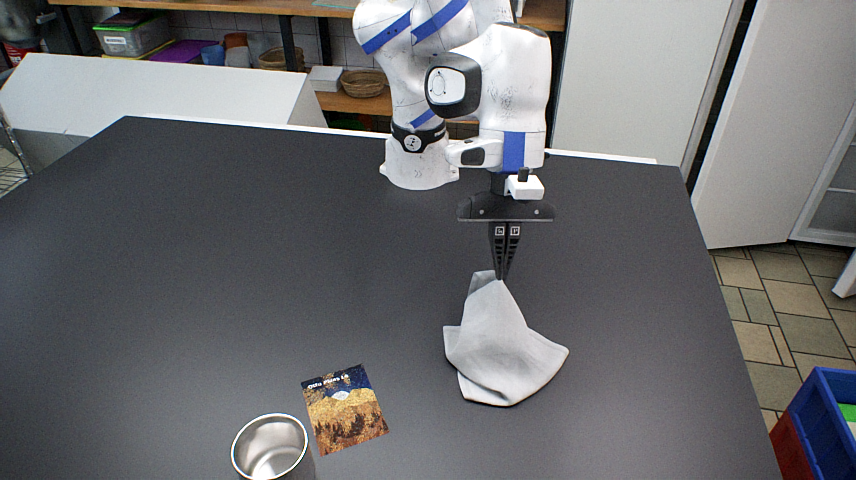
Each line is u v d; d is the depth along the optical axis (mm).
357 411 739
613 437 707
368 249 1026
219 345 833
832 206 2486
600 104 2136
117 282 949
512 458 684
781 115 1954
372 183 1219
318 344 836
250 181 1225
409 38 1010
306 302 911
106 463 673
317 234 1064
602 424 723
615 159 1319
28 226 1084
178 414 733
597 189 1201
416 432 714
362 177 1240
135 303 906
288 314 888
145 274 966
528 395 754
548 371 769
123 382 775
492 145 675
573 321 877
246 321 875
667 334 854
